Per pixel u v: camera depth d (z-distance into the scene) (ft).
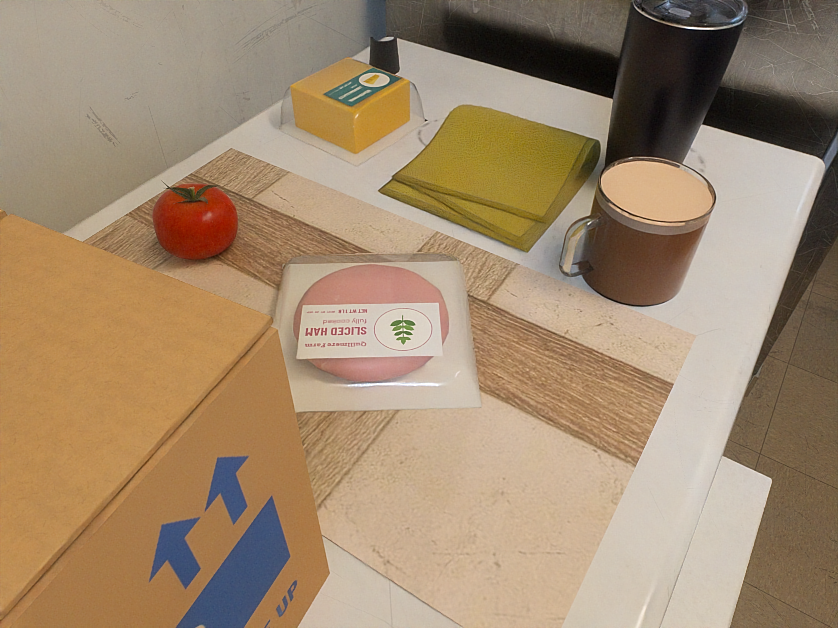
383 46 2.511
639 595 1.178
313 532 1.051
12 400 0.630
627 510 1.294
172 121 2.482
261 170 2.102
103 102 2.207
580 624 1.142
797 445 4.727
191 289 0.741
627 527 1.269
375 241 1.858
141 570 0.645
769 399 5.015
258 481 0.813
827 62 2.231
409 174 2.044
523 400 1.472
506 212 1.927
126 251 1.815
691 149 2.234
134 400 0.632
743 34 2.318
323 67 3.111
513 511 1.282
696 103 1.753
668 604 1.211
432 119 2.355
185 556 0.713
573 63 2.724
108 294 0.734
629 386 1.503
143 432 0.606
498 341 1.596
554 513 1.280
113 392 0.638
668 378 1.521
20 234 0.806
